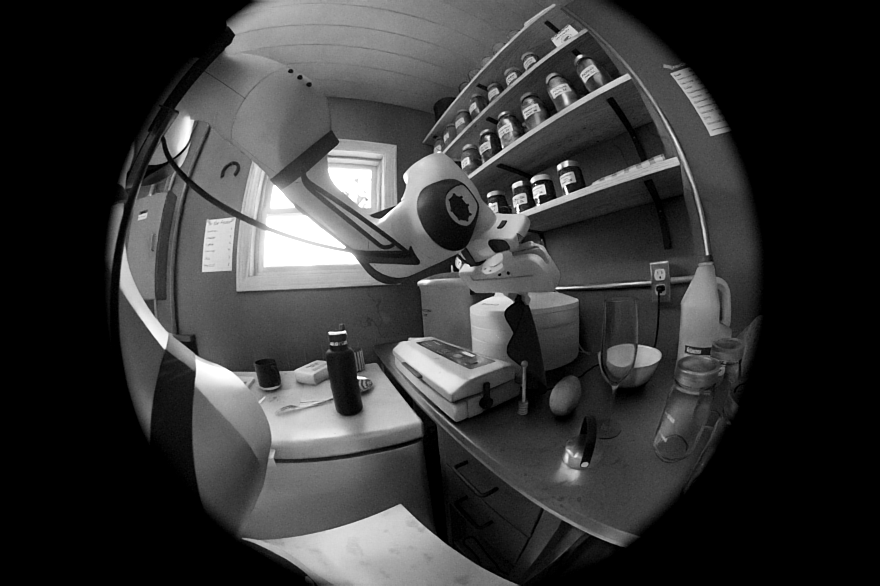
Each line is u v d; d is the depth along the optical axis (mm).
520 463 213
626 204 427
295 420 383
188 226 595
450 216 230
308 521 251
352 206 287
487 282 415
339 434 360
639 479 95
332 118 975
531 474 185
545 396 390
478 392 364
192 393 50
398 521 221
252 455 65
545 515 155
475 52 741
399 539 176
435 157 277
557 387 314
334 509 297
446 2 413
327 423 396
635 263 453
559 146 553
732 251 160
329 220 260
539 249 293
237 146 137
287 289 841
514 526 198
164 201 440
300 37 455
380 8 420
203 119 91
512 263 333
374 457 374
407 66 839
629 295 473
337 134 990
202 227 642
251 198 770
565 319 467
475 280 438
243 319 739
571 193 440
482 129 792
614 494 97
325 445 329
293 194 213
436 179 262
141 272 361
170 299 500
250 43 329
